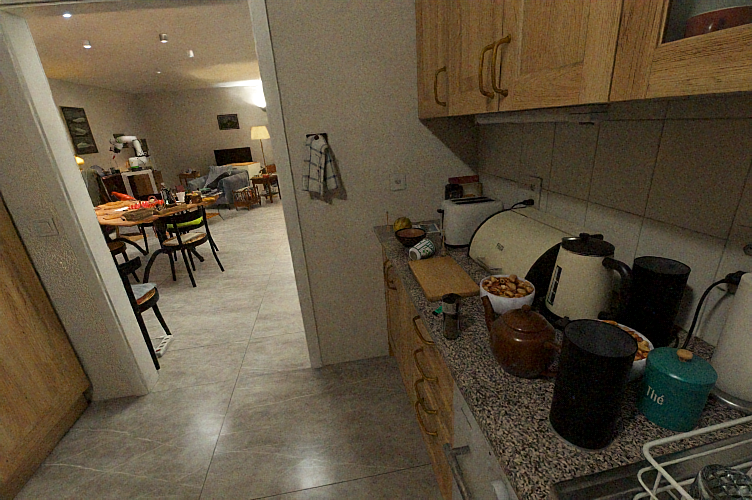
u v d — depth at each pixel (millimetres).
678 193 783
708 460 505
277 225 5368
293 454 1542
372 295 1993
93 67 5111
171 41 4185
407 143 1713
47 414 1575
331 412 1758
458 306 812
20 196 1514
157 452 1596
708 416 579
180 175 8616
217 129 8776
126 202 4152
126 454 1595
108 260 1771
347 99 1595
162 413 1828
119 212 3562
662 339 730
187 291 3292
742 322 569
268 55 1467
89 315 1764
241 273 3621
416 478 1394
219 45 4586
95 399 1947
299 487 1393
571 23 621
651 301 710
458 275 1150
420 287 1121
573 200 1134
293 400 1856
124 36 3803
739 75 379
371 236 1860
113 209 3763
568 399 534
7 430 1371
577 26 612
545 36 695
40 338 1593
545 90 717
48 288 1680
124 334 1833
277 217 5870
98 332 1805
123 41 3984
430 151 1746
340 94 1583
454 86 1181
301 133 1616
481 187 1747
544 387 678
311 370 2079
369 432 1625
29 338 1534
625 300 731
